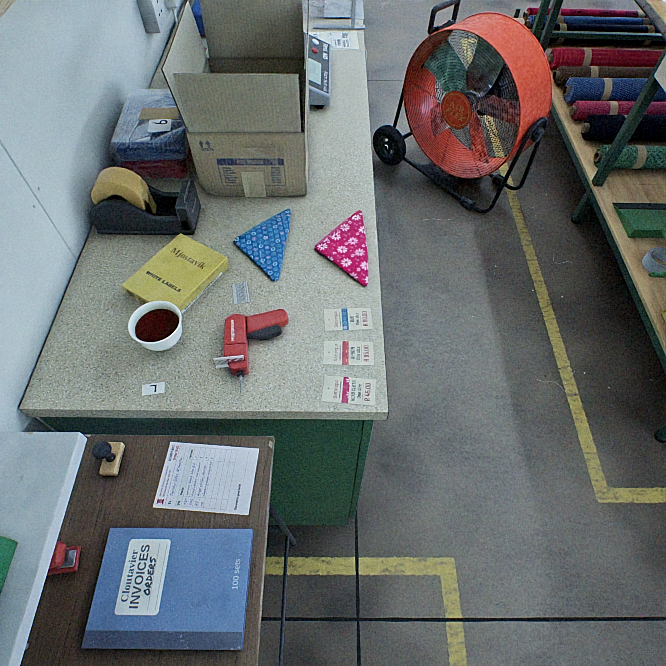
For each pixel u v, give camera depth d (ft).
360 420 2.697
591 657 4.424
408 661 4.398
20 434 1.717
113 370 2.724
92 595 2.150
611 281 6.987
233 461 2.504
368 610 4.626
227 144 3.173
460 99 6.781
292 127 3.074
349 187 3.624
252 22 3.449
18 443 1.698
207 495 2.405
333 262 3.169
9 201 2.519
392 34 11.130
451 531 5.039
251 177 3.398
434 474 5.376
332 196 3.565
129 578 2.156
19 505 1.579
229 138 3.135
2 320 2.476
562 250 7.323
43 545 1.512
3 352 2.485
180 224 3.234
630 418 5.778
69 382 2.678
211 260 3.064
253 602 2.144
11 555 1.479
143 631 2.043
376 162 8.463
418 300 6.751
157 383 2.679
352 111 4.189
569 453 5.527
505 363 6.192
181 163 3.576
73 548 2.235
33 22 2.694
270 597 4.679
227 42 3.549
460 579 4.785
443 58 7.054
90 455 2.513
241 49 3.587
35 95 2.727
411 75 7.388
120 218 3.189
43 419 2.704
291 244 3.287
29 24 2.659
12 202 2.543
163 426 2.781
